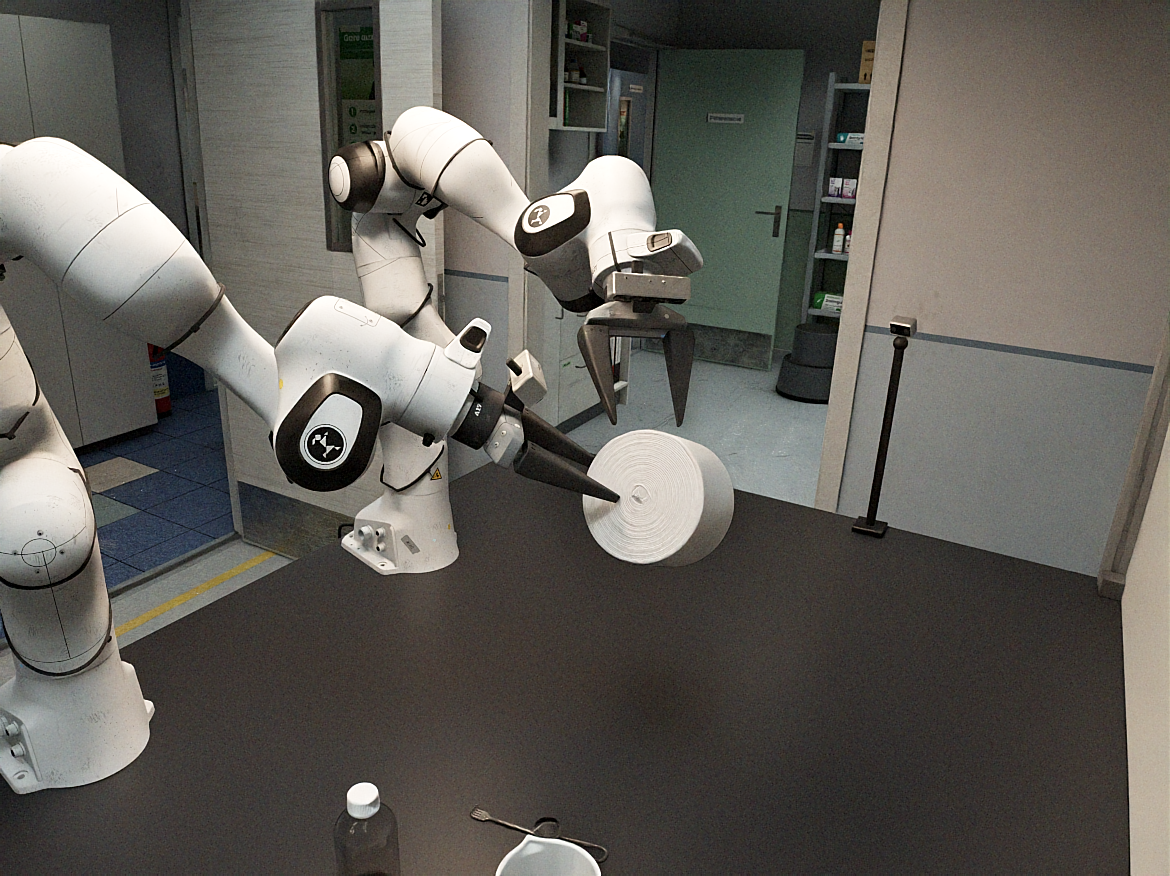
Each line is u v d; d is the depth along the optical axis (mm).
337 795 963
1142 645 1153
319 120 2369
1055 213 1789
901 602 1422
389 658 1221
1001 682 1212
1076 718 1135
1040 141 1764
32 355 3511
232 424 2945
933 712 1144
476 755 1037
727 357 5802
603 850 899
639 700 1152
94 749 956
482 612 1349
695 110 5421
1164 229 1698
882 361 2061
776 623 1349
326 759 1018
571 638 1289
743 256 5545
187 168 4438
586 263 1056
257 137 2503
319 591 1389
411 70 2173
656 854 900
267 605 1341
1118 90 1668
